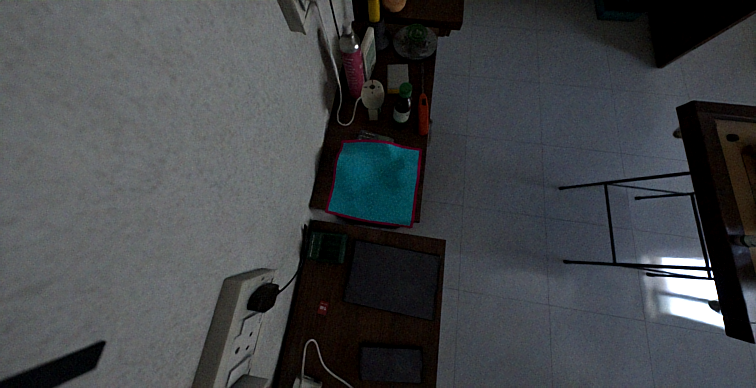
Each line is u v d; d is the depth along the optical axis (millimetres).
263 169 284
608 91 1412
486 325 1100
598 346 1059
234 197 237
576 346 1062
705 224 594
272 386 415
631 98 1393
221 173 214
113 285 138
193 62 170
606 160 1295
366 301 429
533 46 1525
